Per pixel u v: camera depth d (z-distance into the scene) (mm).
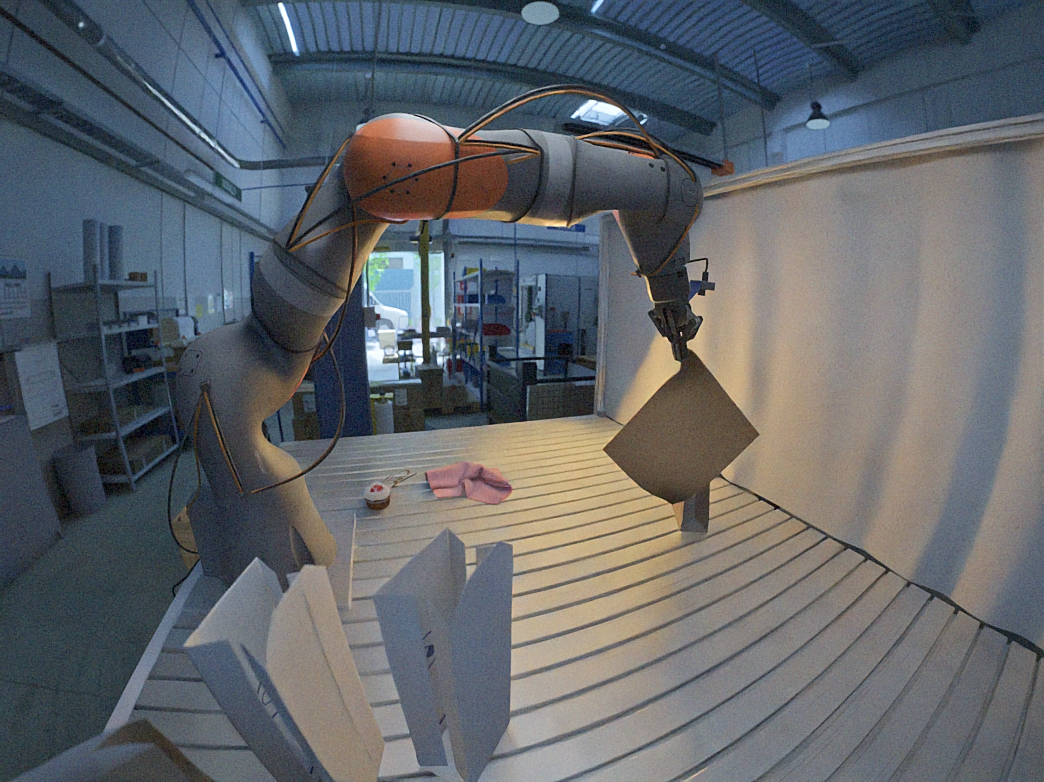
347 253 459
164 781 93
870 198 523
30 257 1542
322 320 501
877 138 4880
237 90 4741
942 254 408
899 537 499
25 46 995
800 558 606
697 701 363
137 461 2416
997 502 330
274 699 181
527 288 7239
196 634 174
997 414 341
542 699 395
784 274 770
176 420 3568
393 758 305
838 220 598
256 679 222
